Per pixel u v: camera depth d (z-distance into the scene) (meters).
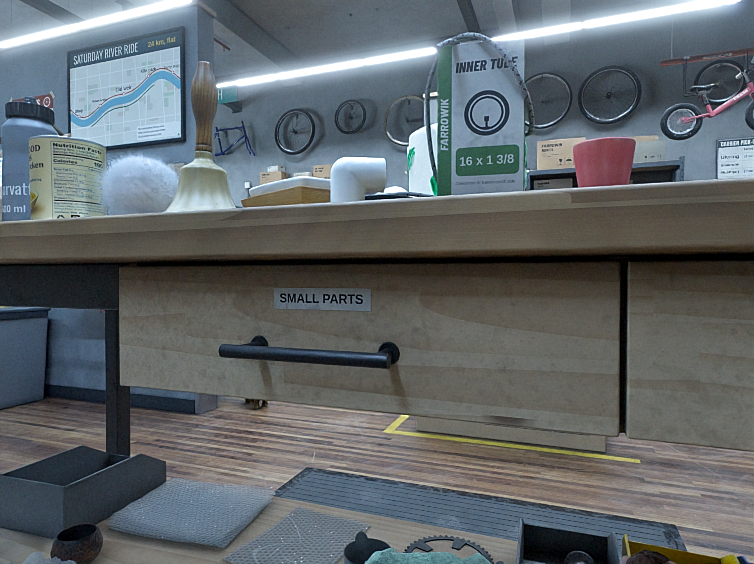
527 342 0.348
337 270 0.399
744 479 1.948
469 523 1.585
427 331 0.373
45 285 0.553
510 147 0.347
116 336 1.490
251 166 7.626
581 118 5.947
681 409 0.315
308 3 5.723
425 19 6.076
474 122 0.354
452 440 2.400
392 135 6.802
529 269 0.346
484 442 2.371
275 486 1.876
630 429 0.325
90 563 0.981
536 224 0.304
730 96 5.345
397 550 1.024
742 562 0.835
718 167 5.450
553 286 0.341
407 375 0.380
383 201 0.340
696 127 4.089
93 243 0.437
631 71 5.664
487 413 0.358
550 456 2.189
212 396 2.958
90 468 1.343
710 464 2.102
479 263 0.359
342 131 6.947
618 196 0.288
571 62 5.977
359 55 6.956
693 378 0.312
